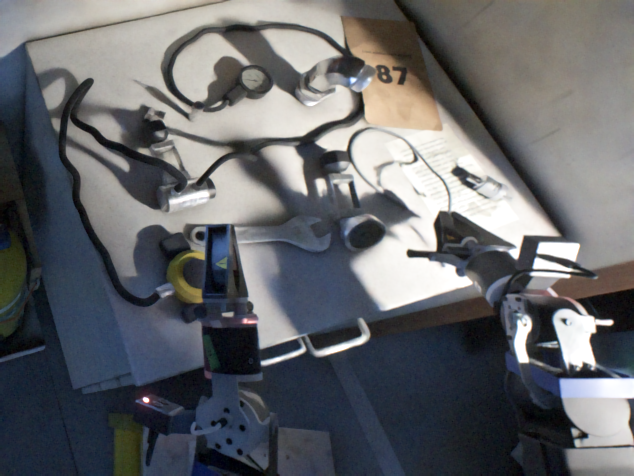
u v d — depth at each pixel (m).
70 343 1.302
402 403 1.487
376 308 0.744
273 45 0.937
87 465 1.402
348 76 0.789
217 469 0.531
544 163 0.816
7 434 1.429
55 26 0.913
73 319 1.155
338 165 0.801
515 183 0.833
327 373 1.516
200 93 0.890
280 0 0.982
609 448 0.535
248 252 0.774
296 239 0.771
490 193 0.804
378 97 0.890
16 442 1.421
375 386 1.505
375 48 0.938
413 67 0.923
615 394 0.533
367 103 0.877
